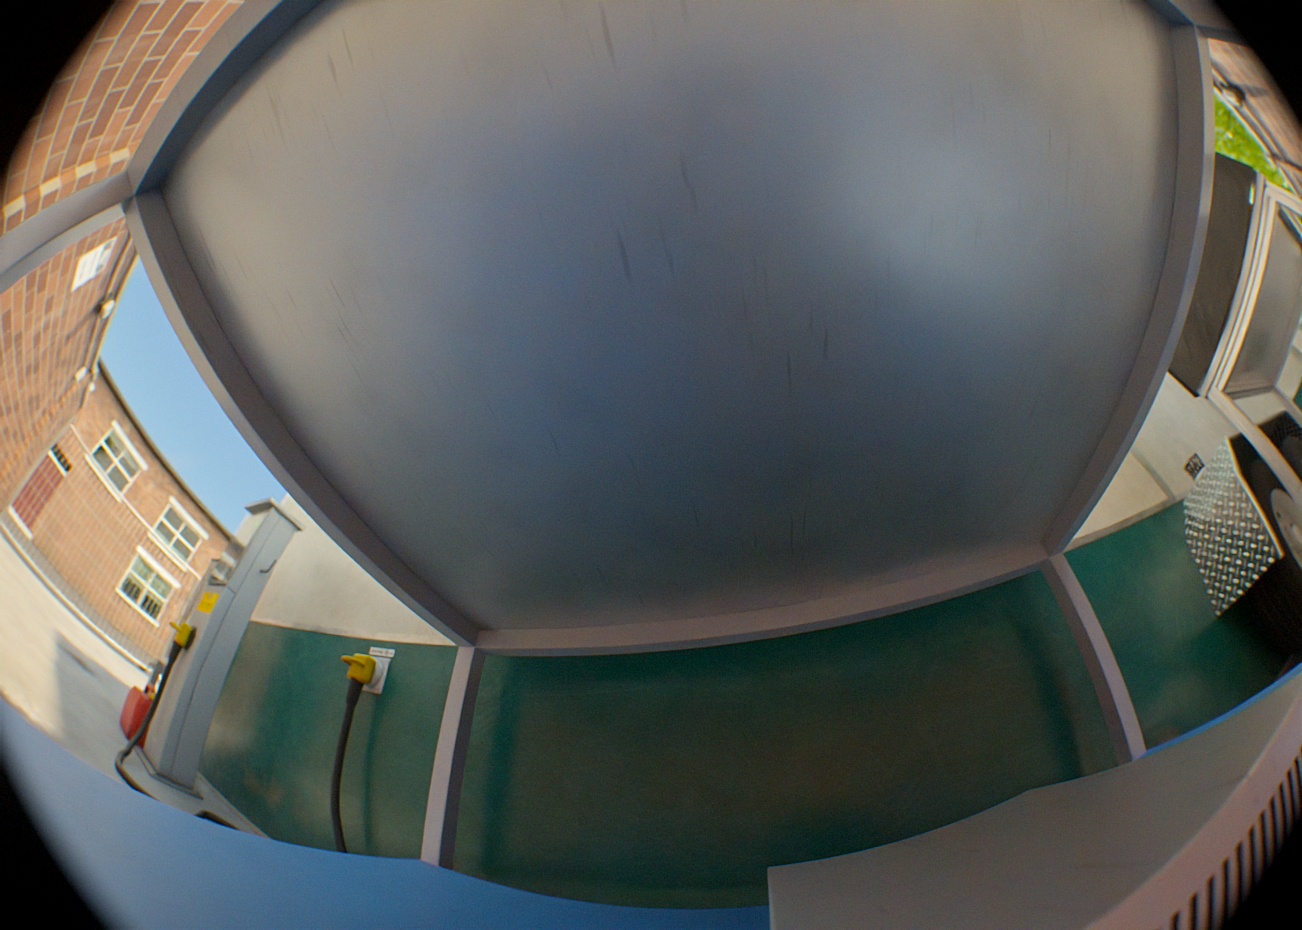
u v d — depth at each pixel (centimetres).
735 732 66.6
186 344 25.3
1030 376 37.0
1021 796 19.9
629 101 21.7
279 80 13.1
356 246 27.2
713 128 23.3
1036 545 63.3
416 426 42.2
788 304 33.6
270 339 32.0
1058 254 26.0
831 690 68.1
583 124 22.8
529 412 41.5
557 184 26.1
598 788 62.2
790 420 42.7
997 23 11.3
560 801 60.7
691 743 66.6
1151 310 26.5
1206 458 62.9
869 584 68.4
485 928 21.5
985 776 45.2
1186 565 48.4
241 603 87.1
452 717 65.3
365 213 25.2
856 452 45.9
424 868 37.7
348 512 51.7
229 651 76.1
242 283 26.4
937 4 12.1
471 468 47.0
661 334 35.8
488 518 53.6
